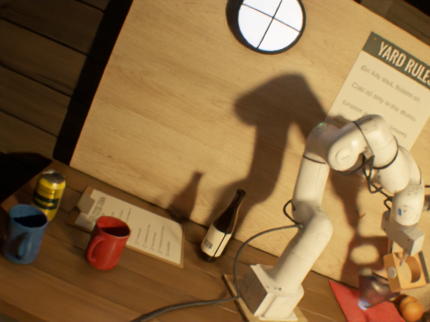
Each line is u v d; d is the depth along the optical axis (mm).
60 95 1240
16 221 759
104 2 1149
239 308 931
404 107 1126
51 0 1146
